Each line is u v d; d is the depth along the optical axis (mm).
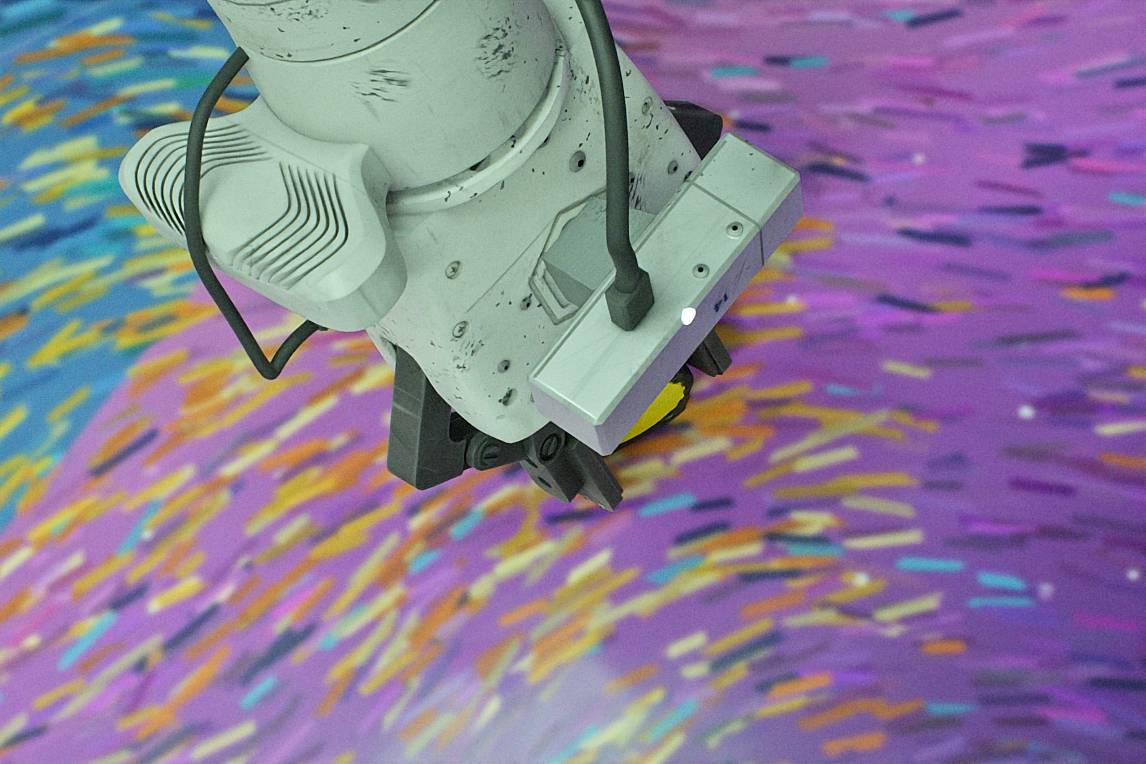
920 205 956
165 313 957
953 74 971
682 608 913
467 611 917
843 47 977
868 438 929
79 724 911
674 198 792
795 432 931
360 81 727
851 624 908
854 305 945
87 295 961
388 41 719
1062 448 924
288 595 922
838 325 943
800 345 941
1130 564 910
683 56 979
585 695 905
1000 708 897
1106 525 915
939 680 901
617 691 905
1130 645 901
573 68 785
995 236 950
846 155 963
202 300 958
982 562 913
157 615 922
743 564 917
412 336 800
